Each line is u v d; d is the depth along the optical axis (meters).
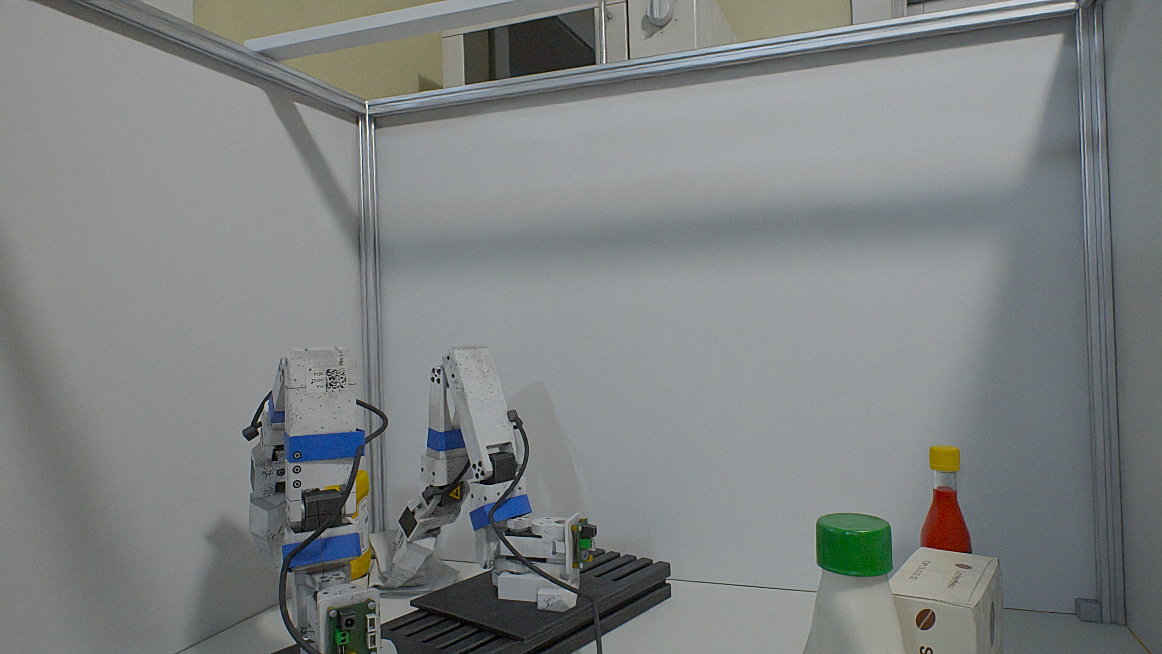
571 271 0.973
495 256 1.010
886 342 0.845
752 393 0.895
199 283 0.799
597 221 0.961
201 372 0.798
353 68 1.308
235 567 0.832
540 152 0.987
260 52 0.864
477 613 0.717
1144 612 0.702
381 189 1.070
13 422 0.619
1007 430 0.805
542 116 0.986
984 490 0.813
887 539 0.399
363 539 0.905
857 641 0.390
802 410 0.876
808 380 0.874
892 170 0.843
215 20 1.039
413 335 1.053
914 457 0.836
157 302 0.751
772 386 0.888
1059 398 0.789
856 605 0.394
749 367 0.897
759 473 0.893
